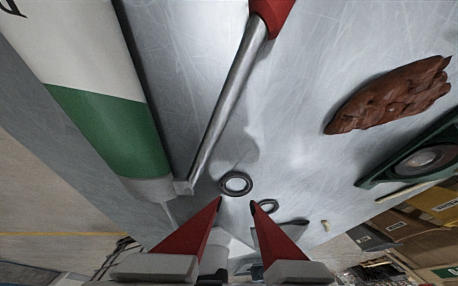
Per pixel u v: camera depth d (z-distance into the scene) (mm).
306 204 271
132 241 1571
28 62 64
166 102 111
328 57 100
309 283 50
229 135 139
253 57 84
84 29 59
